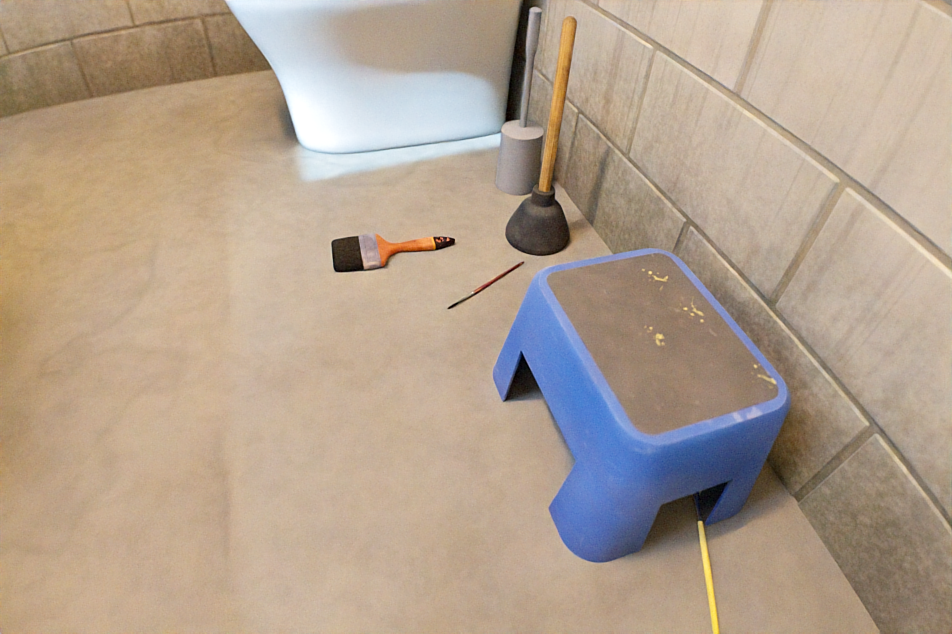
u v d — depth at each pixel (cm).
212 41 154.9
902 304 50.5
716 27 66.7
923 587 51.6
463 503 69.6
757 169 66.2
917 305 48.8
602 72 96.1
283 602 60.1
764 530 67.8
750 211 69.1
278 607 59.6
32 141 135.2
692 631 59.1
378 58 112.1
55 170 124.1
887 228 50.5
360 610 60.0
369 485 70.8
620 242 103.1
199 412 77.6
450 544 65.8
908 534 53.3
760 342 72.3
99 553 62.2
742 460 58.5
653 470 53.0
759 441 56.9
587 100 103.6
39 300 92.4
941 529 49.1
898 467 53.9
